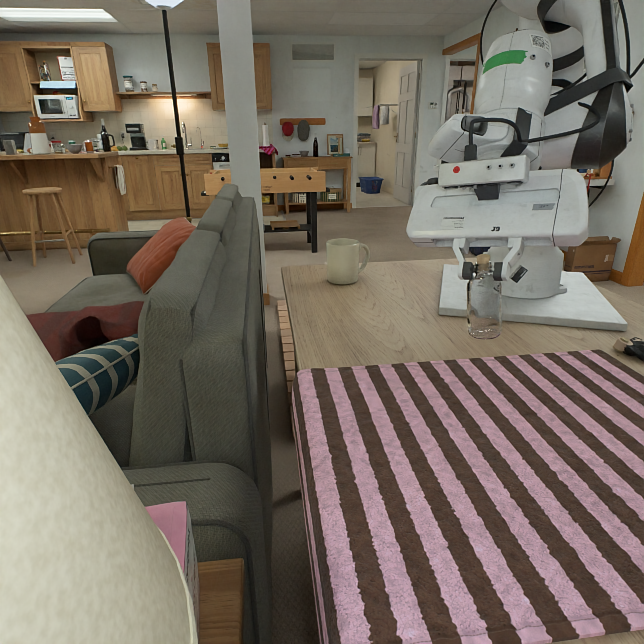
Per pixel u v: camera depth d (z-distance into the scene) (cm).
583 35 57.7
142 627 17.3
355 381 64.3
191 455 78.3
